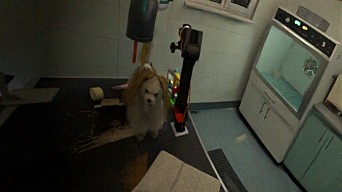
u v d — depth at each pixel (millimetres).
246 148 2126
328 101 1914
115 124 625
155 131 684
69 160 504
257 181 1784
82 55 1096
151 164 583
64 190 459
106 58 1170
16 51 810
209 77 2106
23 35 850
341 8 2216
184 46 676
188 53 690
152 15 528
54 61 1055
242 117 2582
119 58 1222
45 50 1013
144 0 478
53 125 562
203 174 643
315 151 1803
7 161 482
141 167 554
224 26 1917
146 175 501
